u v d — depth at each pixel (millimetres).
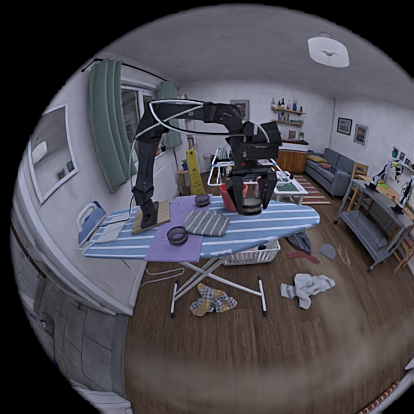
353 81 763
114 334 747
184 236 437
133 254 413
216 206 605
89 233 487
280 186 1795
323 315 981
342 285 1167
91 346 513
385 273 1152
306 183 2865
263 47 586
